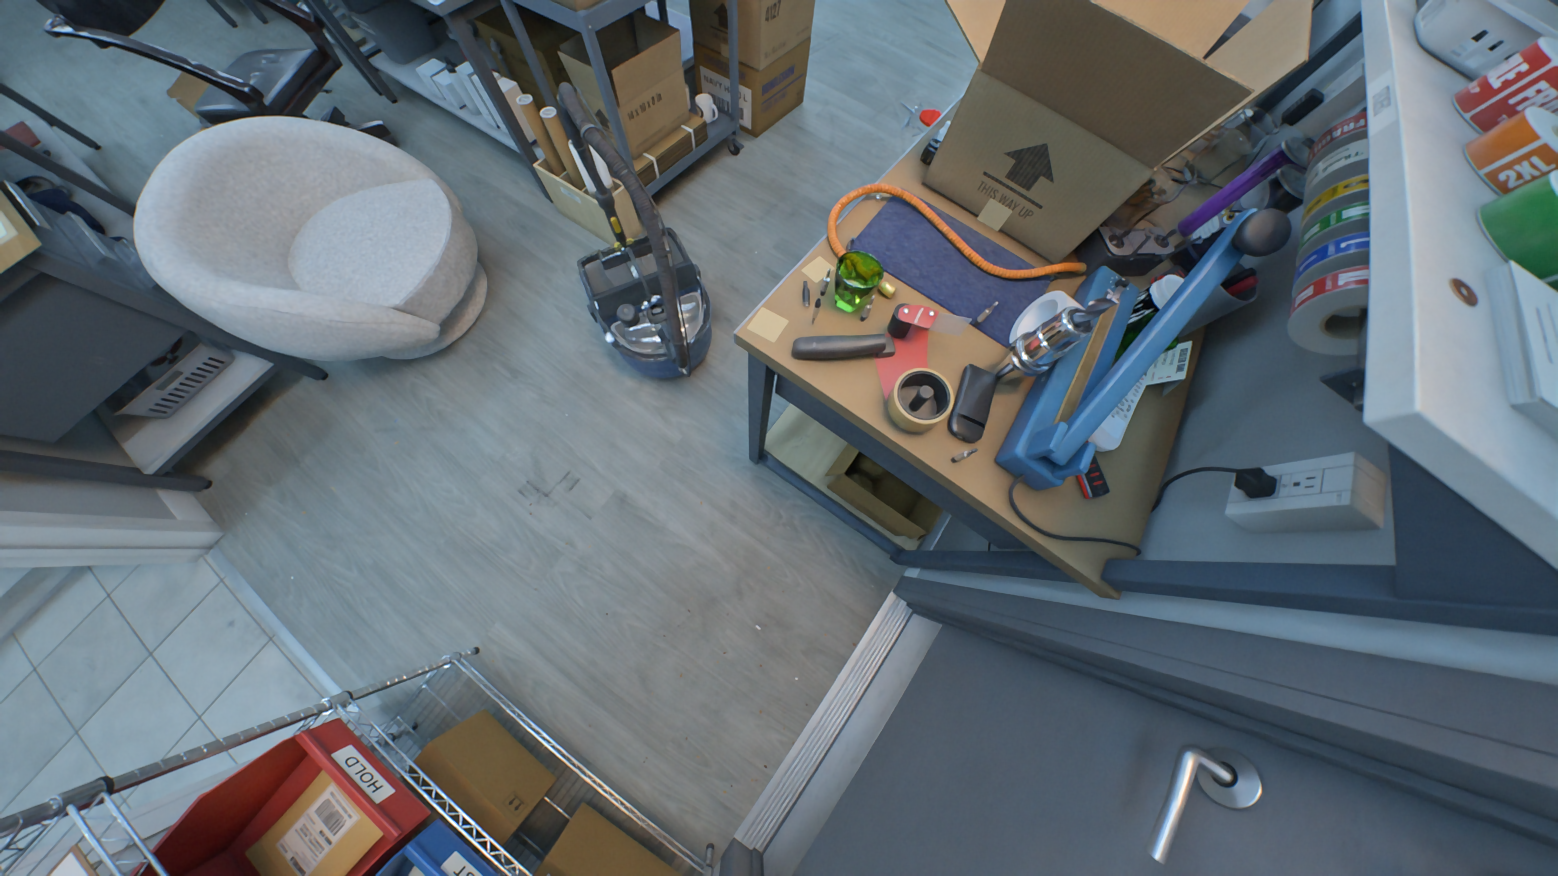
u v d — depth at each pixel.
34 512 0.830
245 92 1.175
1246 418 0.529
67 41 1.944
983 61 0.500
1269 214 0.349
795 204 1.842
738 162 1.904
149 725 1.029
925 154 0.721
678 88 1.456
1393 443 0.179
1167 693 0.455
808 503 1.425
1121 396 0.446
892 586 1.360
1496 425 0.165
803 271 0.635
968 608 0.877
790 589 1.333
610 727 1.164
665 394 1.505
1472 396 0.169
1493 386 0.173
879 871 0.690
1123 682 0.515
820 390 0.576
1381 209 0.235
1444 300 0.191
